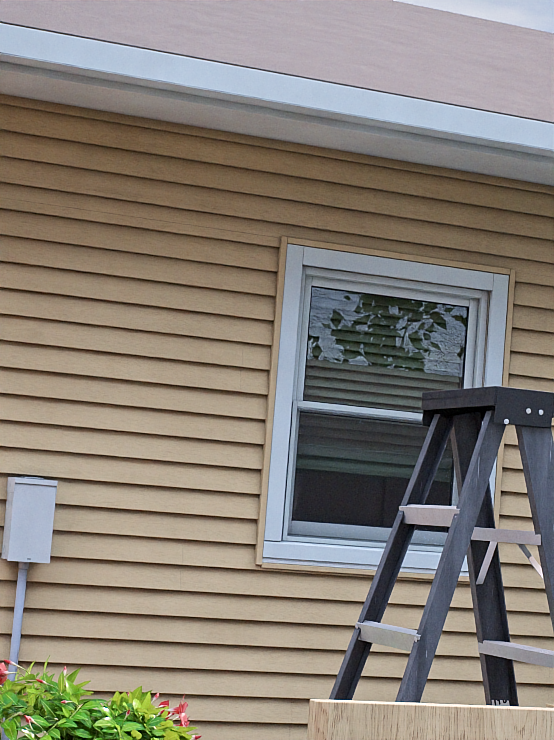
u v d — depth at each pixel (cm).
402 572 727.3
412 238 737.6
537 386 758.1
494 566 442.0
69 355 679.1
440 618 394.2
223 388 701.5
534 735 200.0
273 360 709.1
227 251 706.1
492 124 695.5
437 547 736.9
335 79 687.5
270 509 706.0
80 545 676.7
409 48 887.7
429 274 738.7
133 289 690.2
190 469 696.0
